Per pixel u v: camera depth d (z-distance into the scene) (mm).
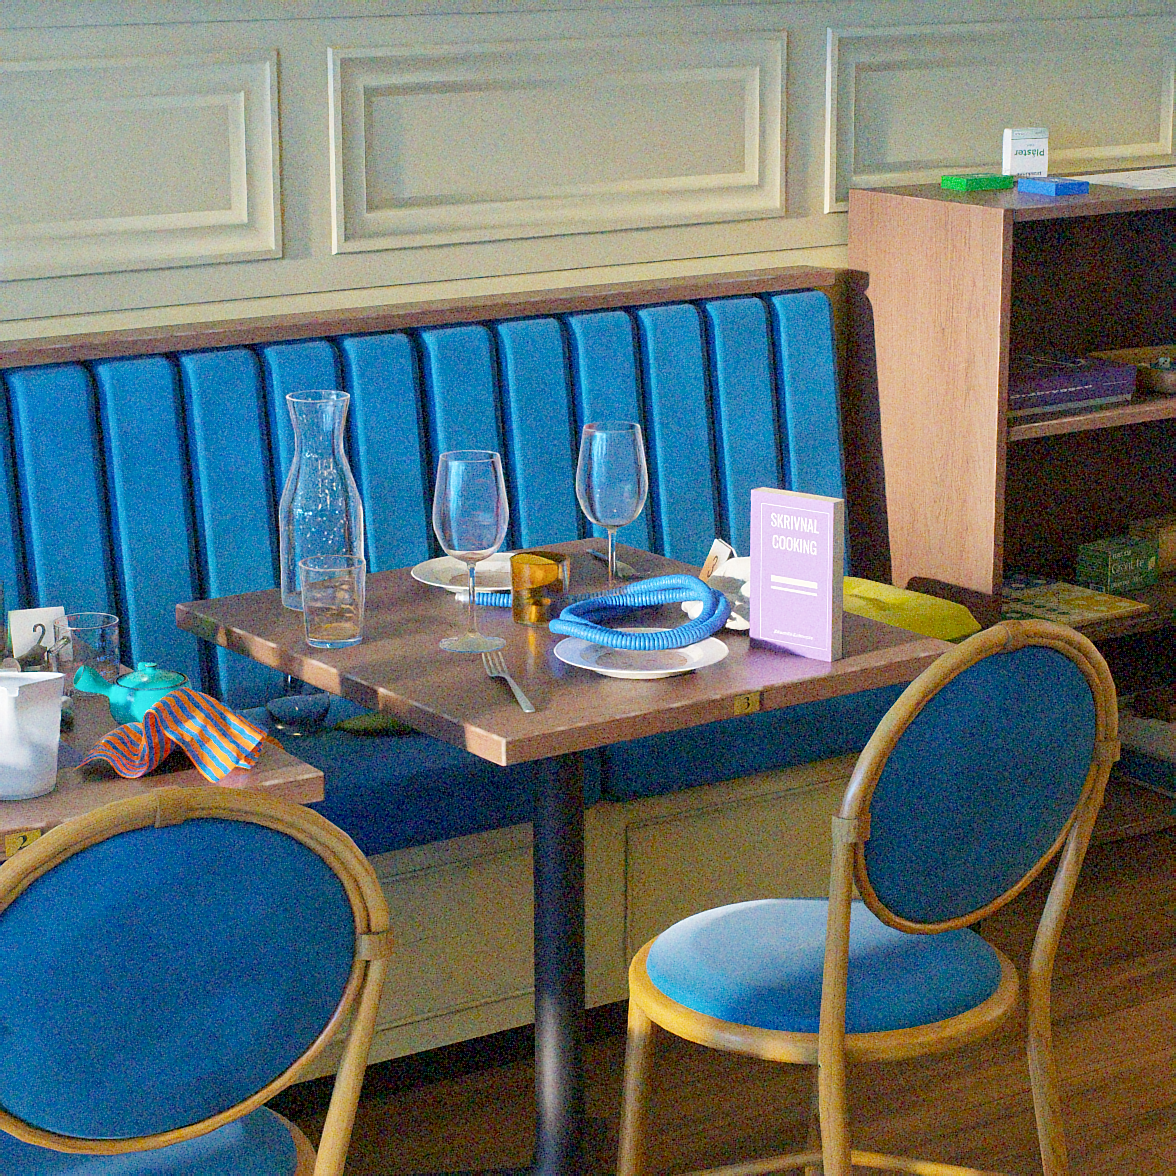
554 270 4357
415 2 4127
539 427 4247
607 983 4022
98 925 2308
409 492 4133
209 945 2365
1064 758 2934
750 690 3103
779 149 4534
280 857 2376
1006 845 2916
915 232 4485
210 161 4009
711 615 3265
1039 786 2919
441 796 3734
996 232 4332
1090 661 2919
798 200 4582
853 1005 2929
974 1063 3998
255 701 4027
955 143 4746
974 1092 3902
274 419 4016
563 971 3445
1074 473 4987
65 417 3840
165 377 3916
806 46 4533
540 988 3460
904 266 4517
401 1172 3668
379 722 3867
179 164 3984
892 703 4137
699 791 4048
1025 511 4940
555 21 4269
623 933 4021
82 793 2756
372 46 4104
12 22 3801
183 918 2344
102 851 2295
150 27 3916
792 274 4493
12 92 3823
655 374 4357
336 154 4102
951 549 4514
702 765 3965
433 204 4214
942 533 4527
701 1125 3803
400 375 4115
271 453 4026
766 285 4468
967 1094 3896
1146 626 4653
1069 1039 4079
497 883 3885
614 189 4386
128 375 3888
